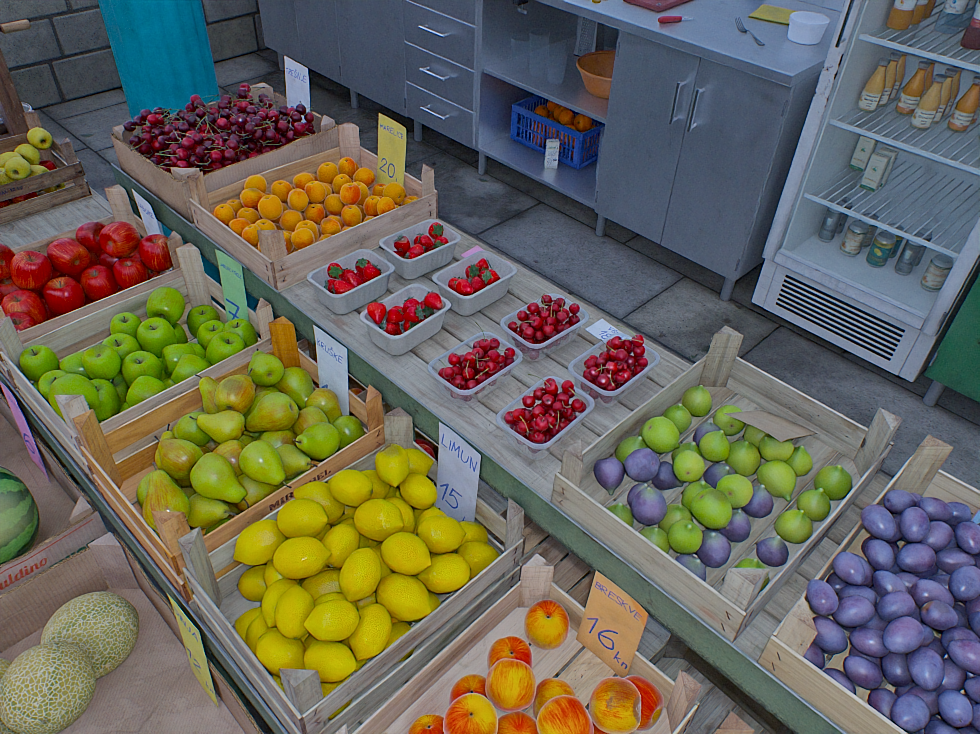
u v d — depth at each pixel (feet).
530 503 3.742
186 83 6.191
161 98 6.191
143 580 4.534
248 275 4.955
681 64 8.537
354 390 7.340
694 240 9.464
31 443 5.289
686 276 10.133
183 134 5.593
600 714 3.306
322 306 4.749
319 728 3.385
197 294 5.528
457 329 4.627
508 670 3.415
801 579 3.425
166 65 6.035
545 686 3.539
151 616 4.681
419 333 4.416
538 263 10.248
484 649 3.856
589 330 4.651
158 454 4.361
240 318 5.139
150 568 4.221
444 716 3.338
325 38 12.972
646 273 10.156
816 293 8.911
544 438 3.755
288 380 4.706
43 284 5.275
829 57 7.544
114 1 5.736
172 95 6.188
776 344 9.161
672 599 3.271
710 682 5.549
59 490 5.354
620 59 9.063
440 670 3.688
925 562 3.198
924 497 3.417
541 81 10.573
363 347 4.479
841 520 3.671
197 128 5.924
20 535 4.670
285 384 4.705
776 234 8.791
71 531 4.668
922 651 2.879
